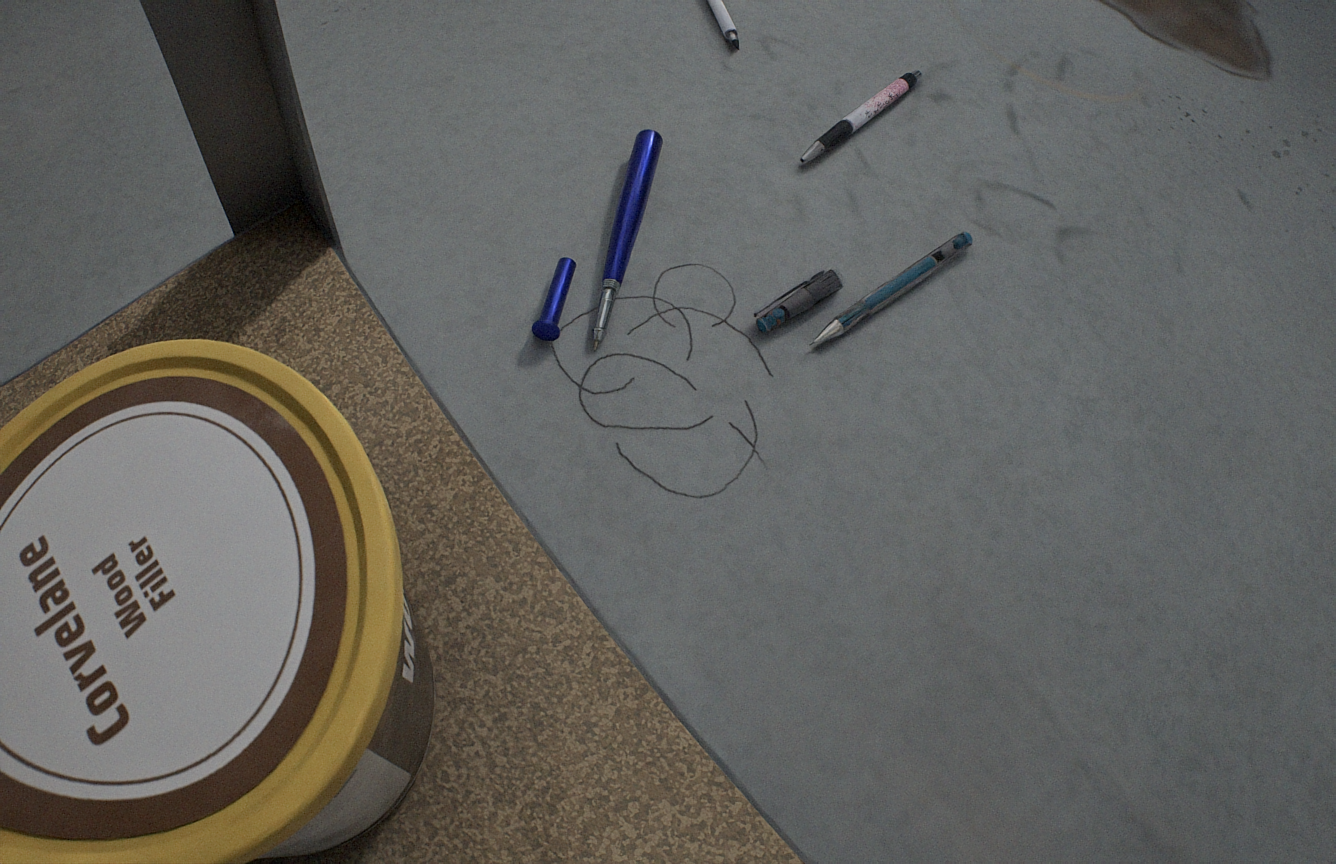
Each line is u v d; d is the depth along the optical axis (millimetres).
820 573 395
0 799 121
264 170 291
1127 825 339
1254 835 337
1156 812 342
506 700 229
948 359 461
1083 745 359
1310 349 500
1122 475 435
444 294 454
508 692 231
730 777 225
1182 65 658
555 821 214
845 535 405
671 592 385
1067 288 497
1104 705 370
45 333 420
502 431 417
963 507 417
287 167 299
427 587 243
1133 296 501
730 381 442
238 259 296
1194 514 426
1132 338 483
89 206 471
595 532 396
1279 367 488
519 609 243
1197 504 429
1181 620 394
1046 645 384
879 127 551
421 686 200
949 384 453
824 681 369
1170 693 374
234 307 286
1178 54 668
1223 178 580
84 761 126
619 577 386
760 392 440
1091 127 584
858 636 381
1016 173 545
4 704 129
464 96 535
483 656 235
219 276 292
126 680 134
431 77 544
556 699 231
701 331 456
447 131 517
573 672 235
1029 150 559
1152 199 552
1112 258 515
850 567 397
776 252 487
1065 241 517
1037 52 627
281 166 296
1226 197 568
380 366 279
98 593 142
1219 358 484
